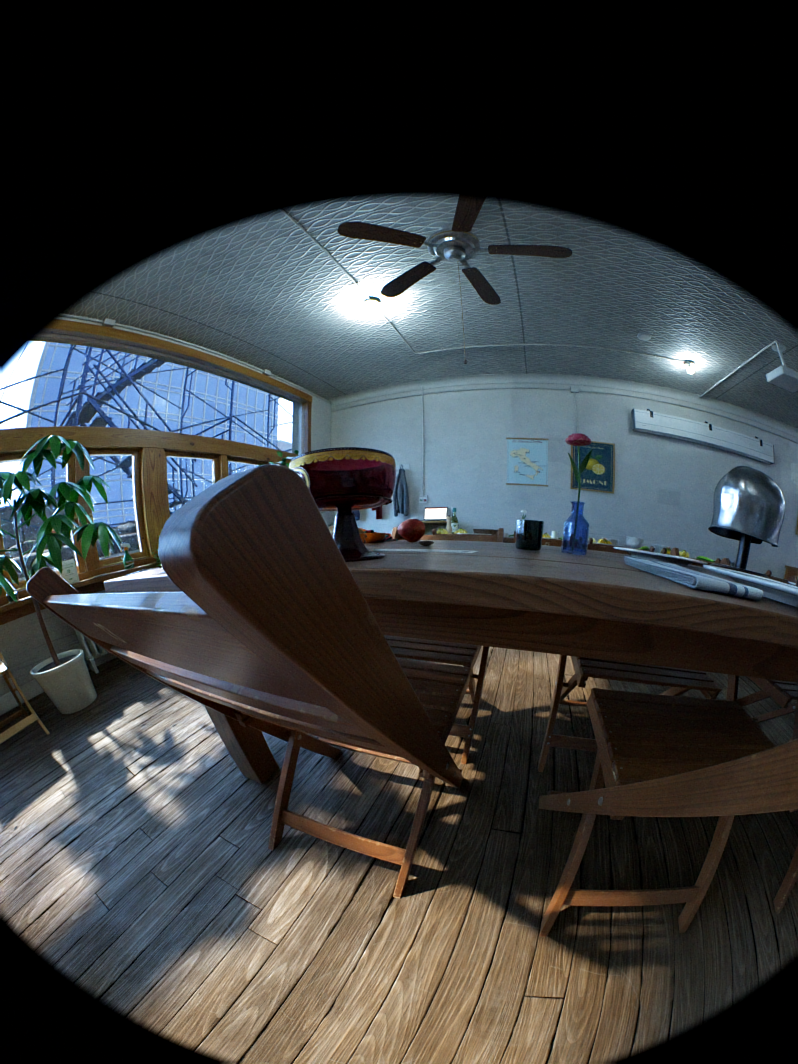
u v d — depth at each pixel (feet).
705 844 1.539
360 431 11.196
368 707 0.449
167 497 6.078
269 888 1.542
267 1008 0.566
